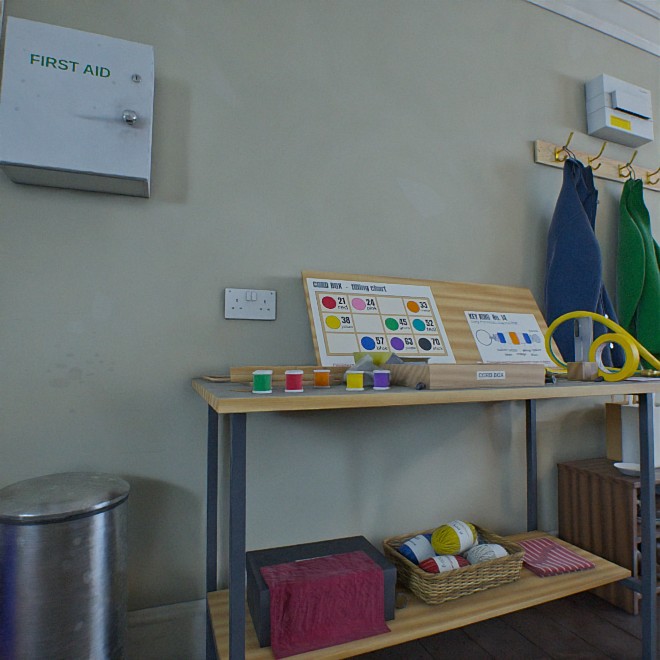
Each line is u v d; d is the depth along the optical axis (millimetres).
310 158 1351
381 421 1390
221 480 1203
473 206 1571
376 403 711
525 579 1160
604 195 1831
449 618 988
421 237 1482
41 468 1050
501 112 1646
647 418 1145
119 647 888
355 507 1342
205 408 1198
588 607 1385
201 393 880
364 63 1440
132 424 1130
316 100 1369
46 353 1067
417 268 1470
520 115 1681
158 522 1139
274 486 1255
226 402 625
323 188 1361
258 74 1305
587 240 1546
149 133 1060
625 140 1854
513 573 1141
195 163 1224
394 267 1438
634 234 1724
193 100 1230
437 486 1453
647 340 1664
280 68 1331
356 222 1396
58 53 993
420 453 1436
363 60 1439
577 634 1247
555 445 1653
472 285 1487
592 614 1345
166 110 1202
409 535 1267
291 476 1275
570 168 1622
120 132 1034
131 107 1046
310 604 920
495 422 1554
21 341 1049
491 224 1596
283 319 1292
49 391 1065
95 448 1095
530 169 1683
